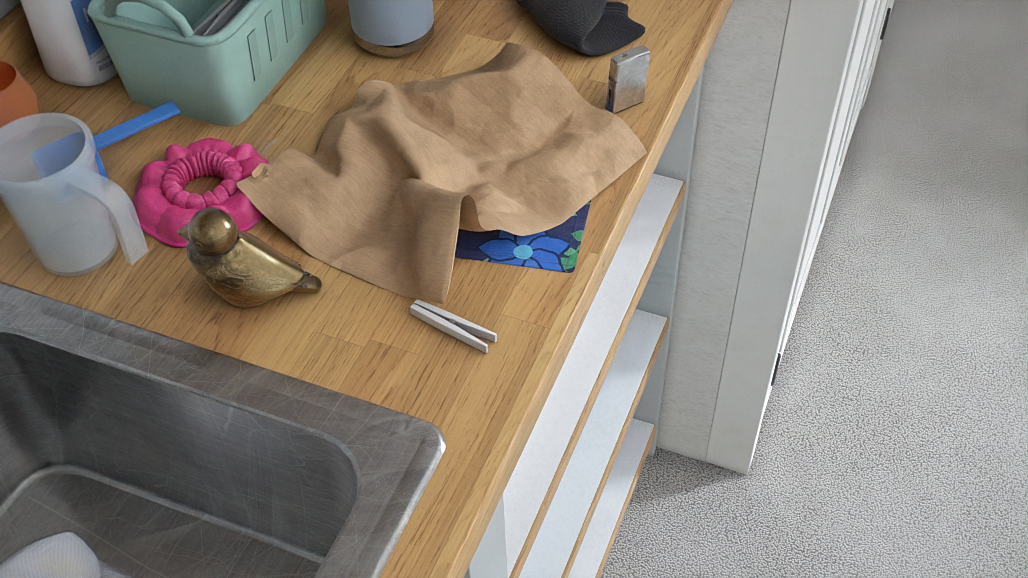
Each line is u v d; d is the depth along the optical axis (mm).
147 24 995
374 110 998
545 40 1137
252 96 1063
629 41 1126
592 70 1105
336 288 929
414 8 1083
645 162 1019
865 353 2008
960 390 1953
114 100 1089
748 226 1466
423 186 924
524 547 1096
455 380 866
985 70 2509
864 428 1906
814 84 1274
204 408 871
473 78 1035
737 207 1447
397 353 884
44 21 1051
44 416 977
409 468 812
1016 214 2222
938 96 2455
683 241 1527
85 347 890
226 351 888
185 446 923
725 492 1832
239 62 1021
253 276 888
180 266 948
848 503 1815
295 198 965
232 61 1011
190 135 1054
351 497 861
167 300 924
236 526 979
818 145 1332
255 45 1035
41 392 953
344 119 1008
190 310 916
